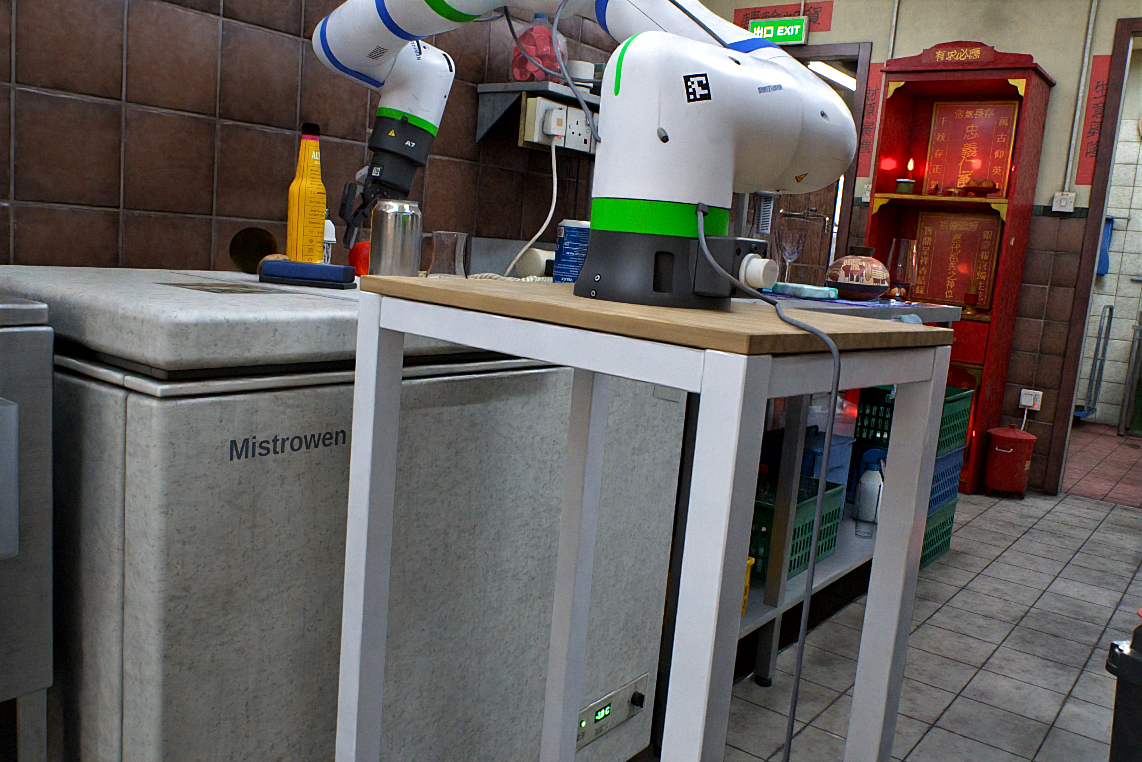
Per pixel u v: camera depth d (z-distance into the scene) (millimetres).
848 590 2836
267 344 950
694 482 698
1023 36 4306
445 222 1949
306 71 1627
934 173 4555
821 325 806
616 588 1574
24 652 934
